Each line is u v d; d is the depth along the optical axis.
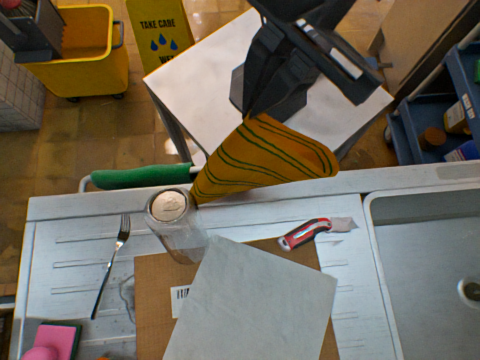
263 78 0.289
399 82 1.413
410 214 0.793
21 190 1.438
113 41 1.332
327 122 0.750
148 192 0.570
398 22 1.381
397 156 1.391
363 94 0.226
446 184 0.589
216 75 0.785
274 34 0.244
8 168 1.470
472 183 0.591
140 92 1.618
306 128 0.744
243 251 0.535
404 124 1.316
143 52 1.343
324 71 0.237
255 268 0.526
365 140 1.560
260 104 0.278
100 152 1.507
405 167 0.597
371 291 0.528
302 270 0.527
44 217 0.551
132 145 1.522
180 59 0.798
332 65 0.232
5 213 1.403
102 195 0.566
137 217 0.559
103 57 1.250
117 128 1.550
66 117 1.562
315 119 0.752
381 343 0.503
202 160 1.344
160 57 1.375
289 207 0.571
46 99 1.591
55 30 1.259
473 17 1.044
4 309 1.071
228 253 0.533
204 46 0.813
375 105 0.768
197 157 1.348
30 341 0.492
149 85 0.771
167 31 1.273
